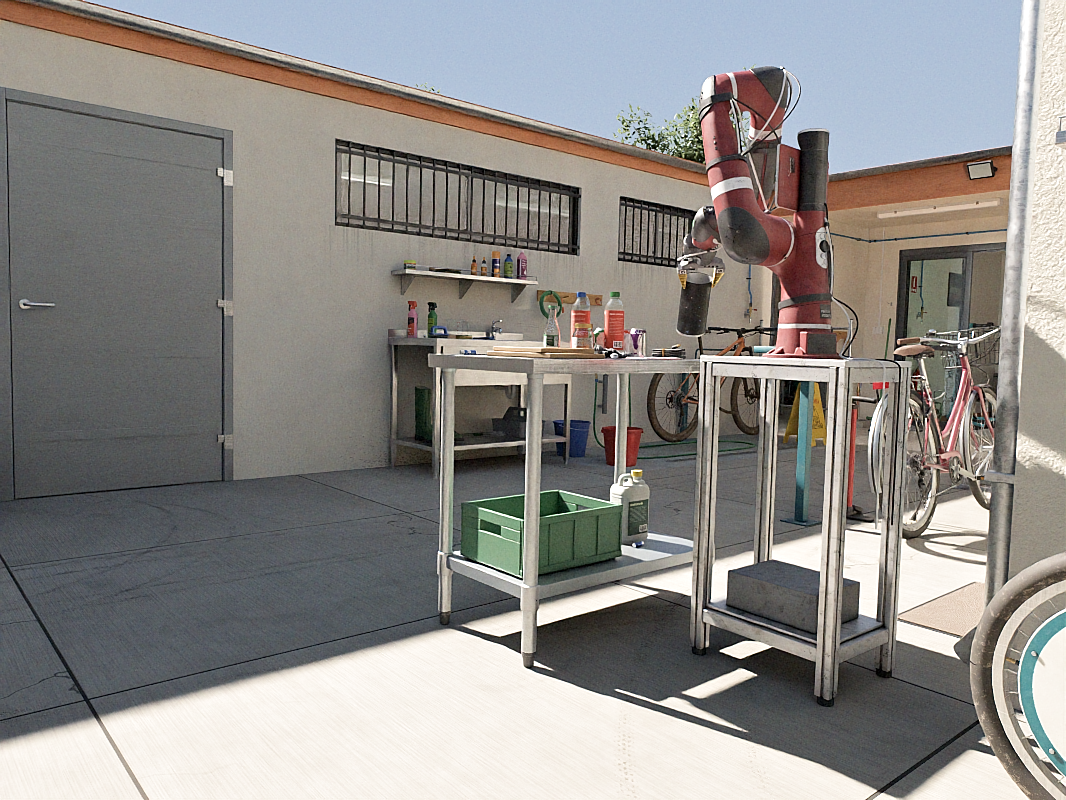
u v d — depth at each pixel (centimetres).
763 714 191.2
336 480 494.8
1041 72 189.8
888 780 163.0
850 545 360.5
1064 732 142.7
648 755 170.7
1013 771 148.5
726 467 589.0
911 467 374.1
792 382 1400.9
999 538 205.2
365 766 163.5
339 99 514.3
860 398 413.1
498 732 179.2
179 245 457.4
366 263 534.7
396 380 548.7
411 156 555.0
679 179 733.1
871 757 172.1
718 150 206.5
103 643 225.1
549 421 650.6
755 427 755.4
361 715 185.7
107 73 428.0
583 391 673.2
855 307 957.0
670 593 283.6
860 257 956.7
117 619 244.3
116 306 438.4
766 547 242.7
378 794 153.5
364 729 179.0
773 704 196.7
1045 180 189.7
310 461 518.2
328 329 520.2
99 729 176.1
